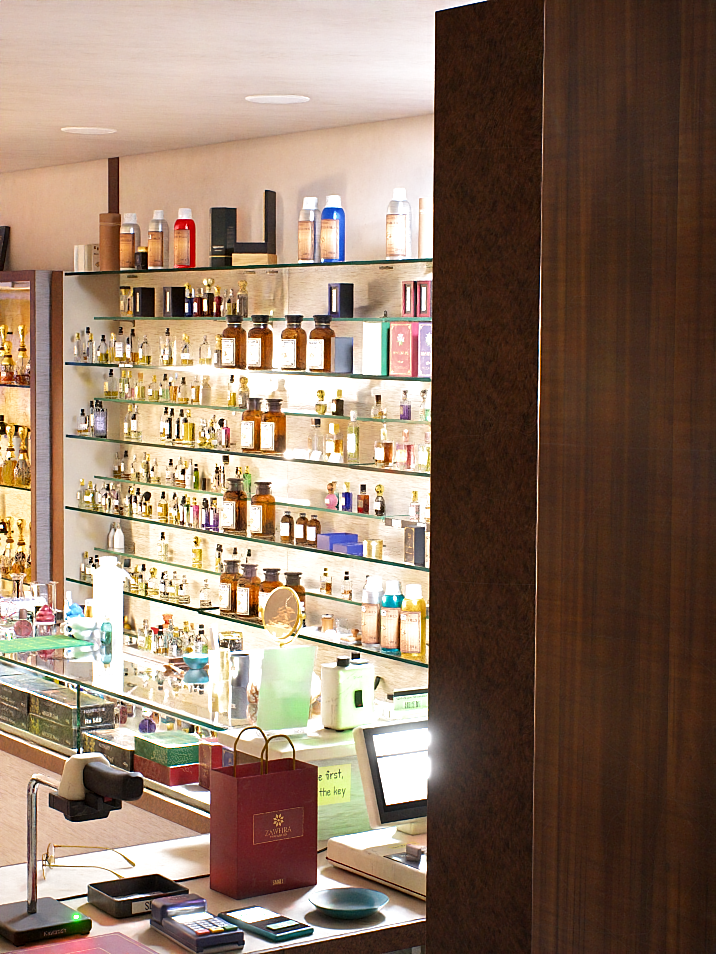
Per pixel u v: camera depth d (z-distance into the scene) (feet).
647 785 2.900
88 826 18.292
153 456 27.078
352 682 12.317
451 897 3.848
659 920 2.889
